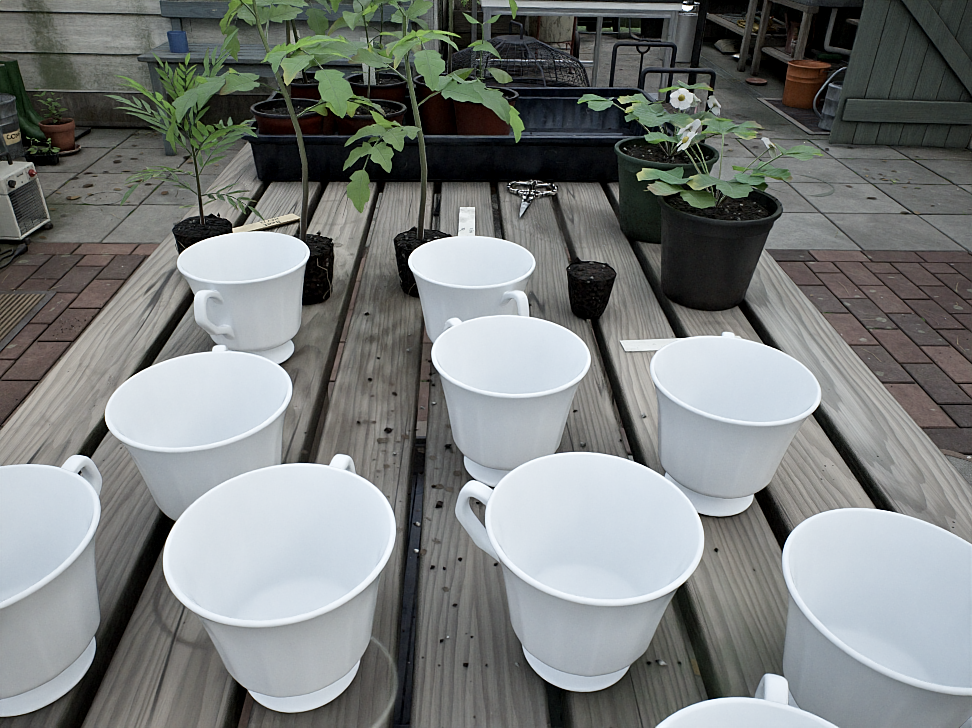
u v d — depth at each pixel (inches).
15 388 77.18
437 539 16.40
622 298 26.57
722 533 16.76
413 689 13.32
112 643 14.48
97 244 108.75
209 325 19.67
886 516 12.75
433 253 22.26
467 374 18.36
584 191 36.24
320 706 12.86
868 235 118.78
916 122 158.49
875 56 152.97
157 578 15.29
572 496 14.06
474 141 35.39
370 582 11.22
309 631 11.02
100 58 153.63
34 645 11.67
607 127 45.79
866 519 12.80
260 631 10.68
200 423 16.95
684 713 9.51
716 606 15.02
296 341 23.50
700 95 202.29
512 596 12.49
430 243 22.18
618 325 24.87
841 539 12.85
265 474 13.30
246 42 152.64
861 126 160.08
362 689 13.27
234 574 13.28
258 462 15.04
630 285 27.48
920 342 89.77
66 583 11.64
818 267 107.70
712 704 9.63
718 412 18.29
